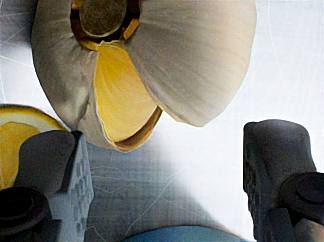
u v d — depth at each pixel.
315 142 0.230
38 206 0.116
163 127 0.211
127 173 0.212
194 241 0.211
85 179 0.137
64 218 0.123
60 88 0.159
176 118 0.153
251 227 0.232
